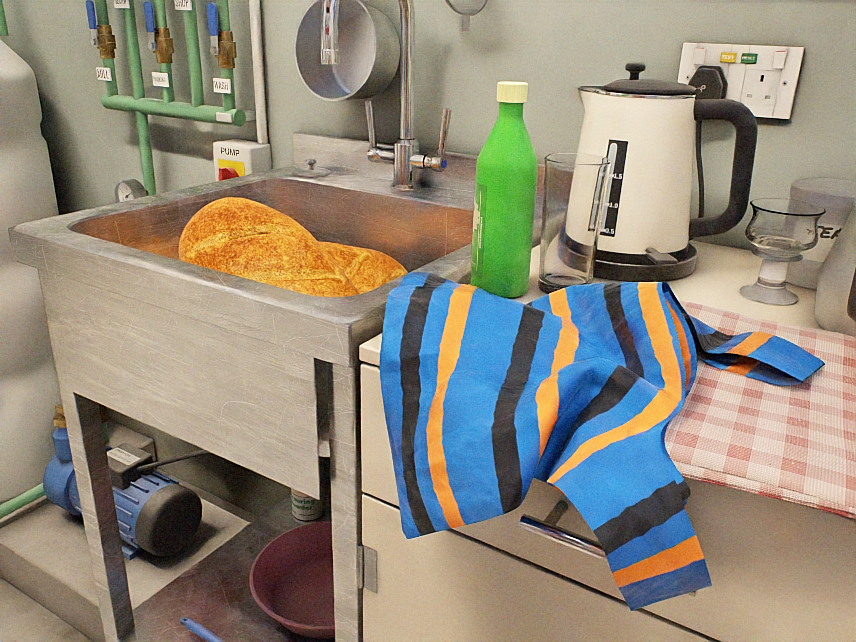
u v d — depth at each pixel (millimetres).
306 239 958
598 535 481
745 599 558
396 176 1208
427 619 758
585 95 887
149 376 901
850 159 924
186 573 1365
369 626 813
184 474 1957
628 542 485
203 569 1376
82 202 1822
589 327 704
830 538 509
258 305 747
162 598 1306
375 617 802
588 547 567
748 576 550
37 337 1660
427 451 605
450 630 744
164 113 1473
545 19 1073
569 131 1106
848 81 900
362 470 740
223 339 803
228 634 1234
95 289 905
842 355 674
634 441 524
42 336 1673
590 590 636
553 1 1059
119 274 858
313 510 1498
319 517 1514
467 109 1185
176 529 1473
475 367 640
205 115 1411
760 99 950
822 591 523
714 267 939
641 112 829
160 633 1233
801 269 871
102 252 867
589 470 510
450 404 606
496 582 690
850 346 689
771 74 934
